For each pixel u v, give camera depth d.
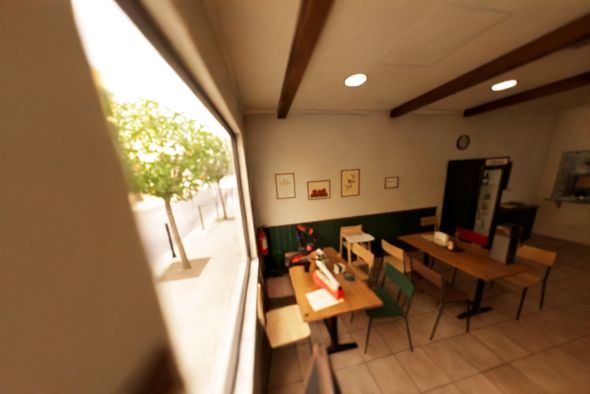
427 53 1.513
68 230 0.186
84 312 0.194
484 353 1.746
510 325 2.018
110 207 0.239
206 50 0.854
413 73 1.836
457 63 1.700
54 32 0.193
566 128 3.765
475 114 3.187
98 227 0.219
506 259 2.025
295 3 0.983
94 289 0.207
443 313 2.234
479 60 1.672
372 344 1.904
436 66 1.729
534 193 4.242
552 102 3.190
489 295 2.478
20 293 0.146
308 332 1.605
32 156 0.163
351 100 2.472
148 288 0.295
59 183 0.183
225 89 1.297
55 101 0.187
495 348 1.785
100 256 0.218
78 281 0.191
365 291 1.675
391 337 1.968
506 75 2.016
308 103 2.481
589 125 3.500
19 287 0.146
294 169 2.957
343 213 3.321
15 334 0.141
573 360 1.639
